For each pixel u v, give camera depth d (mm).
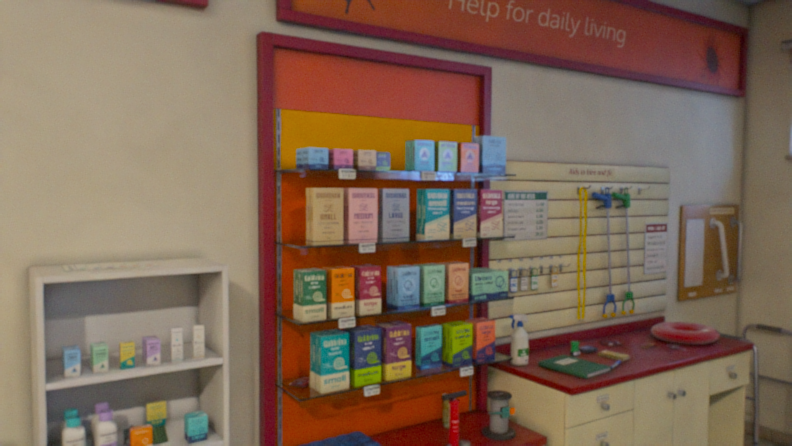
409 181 2792
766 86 4249
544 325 3328
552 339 3377
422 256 2854
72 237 2076
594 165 3484
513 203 3149
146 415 2194
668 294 3977
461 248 2981
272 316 2420
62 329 2065
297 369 2534
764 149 4270
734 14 4223
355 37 2627
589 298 3520
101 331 2131
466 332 2708
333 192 2311
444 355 2719
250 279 2425
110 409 1954
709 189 4173
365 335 2421
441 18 2846
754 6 4302
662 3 3781
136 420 2210
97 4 2082
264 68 2350
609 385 2805
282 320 2485
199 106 2283
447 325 2696
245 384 2437
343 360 2373
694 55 3960
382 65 2682
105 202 2126
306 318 2277
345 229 2385
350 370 2432
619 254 3648
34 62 1991
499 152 2760
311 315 2288
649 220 3791
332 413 2635
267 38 2351
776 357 4245
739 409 3555
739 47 4244
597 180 3505
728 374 3399
